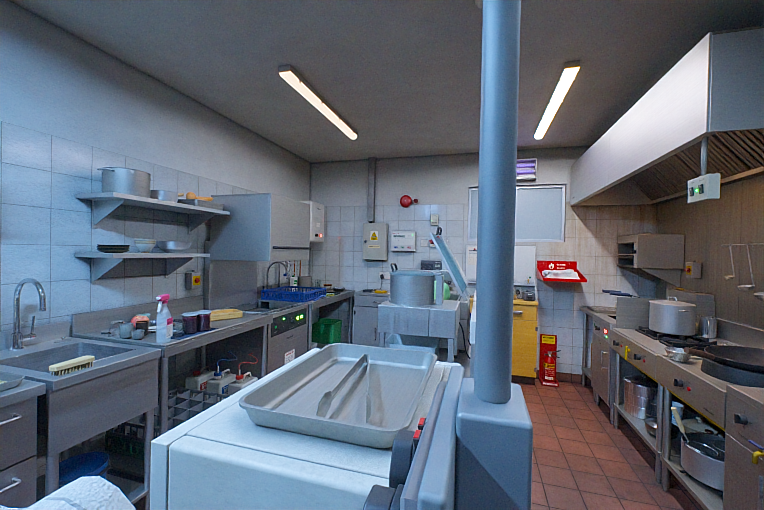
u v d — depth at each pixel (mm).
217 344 2826
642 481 2103
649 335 2494
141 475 1824
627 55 2006
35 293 1785
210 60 2150
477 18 1717
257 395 453
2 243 1657
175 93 2567
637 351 2308
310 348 3336
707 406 1595
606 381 2848
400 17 1721
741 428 1390
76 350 1799
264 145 3628
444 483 146
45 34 1800
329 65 2180
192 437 390
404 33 1846
